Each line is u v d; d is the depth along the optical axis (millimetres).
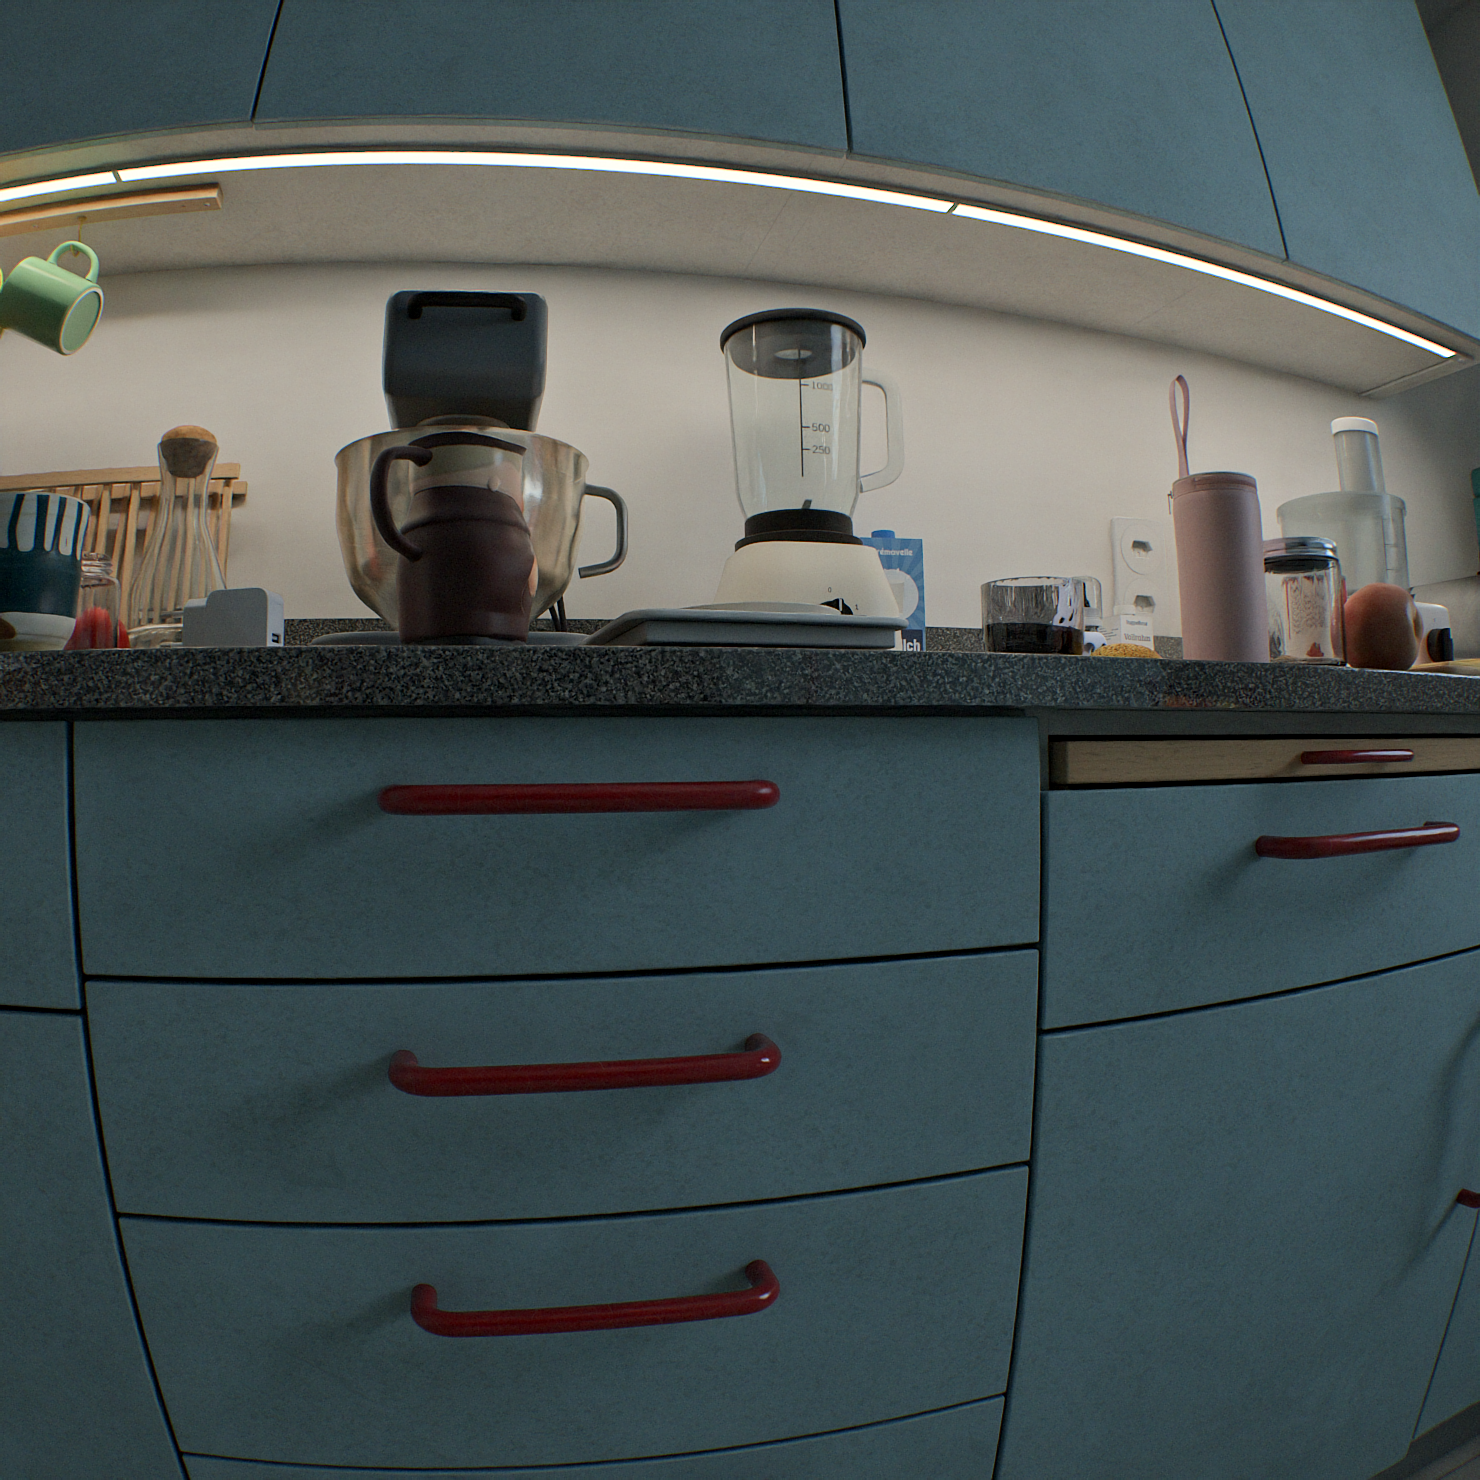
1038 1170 611
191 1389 495
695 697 549
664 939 563
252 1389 504
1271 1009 654
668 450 1203
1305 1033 661
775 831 578
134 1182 496
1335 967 668
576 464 830
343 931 527
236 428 1096
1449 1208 712
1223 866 644
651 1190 559
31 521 524
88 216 878
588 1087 510
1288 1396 670
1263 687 631
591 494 880
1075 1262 618
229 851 515
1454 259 1093
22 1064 484
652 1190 559
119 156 805
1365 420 1142
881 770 592
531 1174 545
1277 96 1025
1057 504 1313
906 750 595
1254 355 1363
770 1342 572
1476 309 1098
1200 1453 649
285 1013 519
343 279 1123
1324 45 1061
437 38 805
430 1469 530
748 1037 572
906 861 594
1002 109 926
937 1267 596
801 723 582
